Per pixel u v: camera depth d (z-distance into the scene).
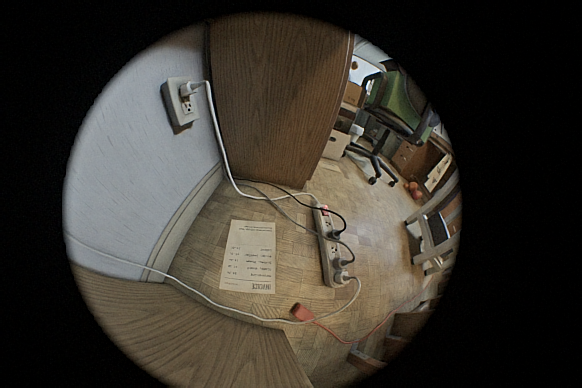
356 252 0.270
